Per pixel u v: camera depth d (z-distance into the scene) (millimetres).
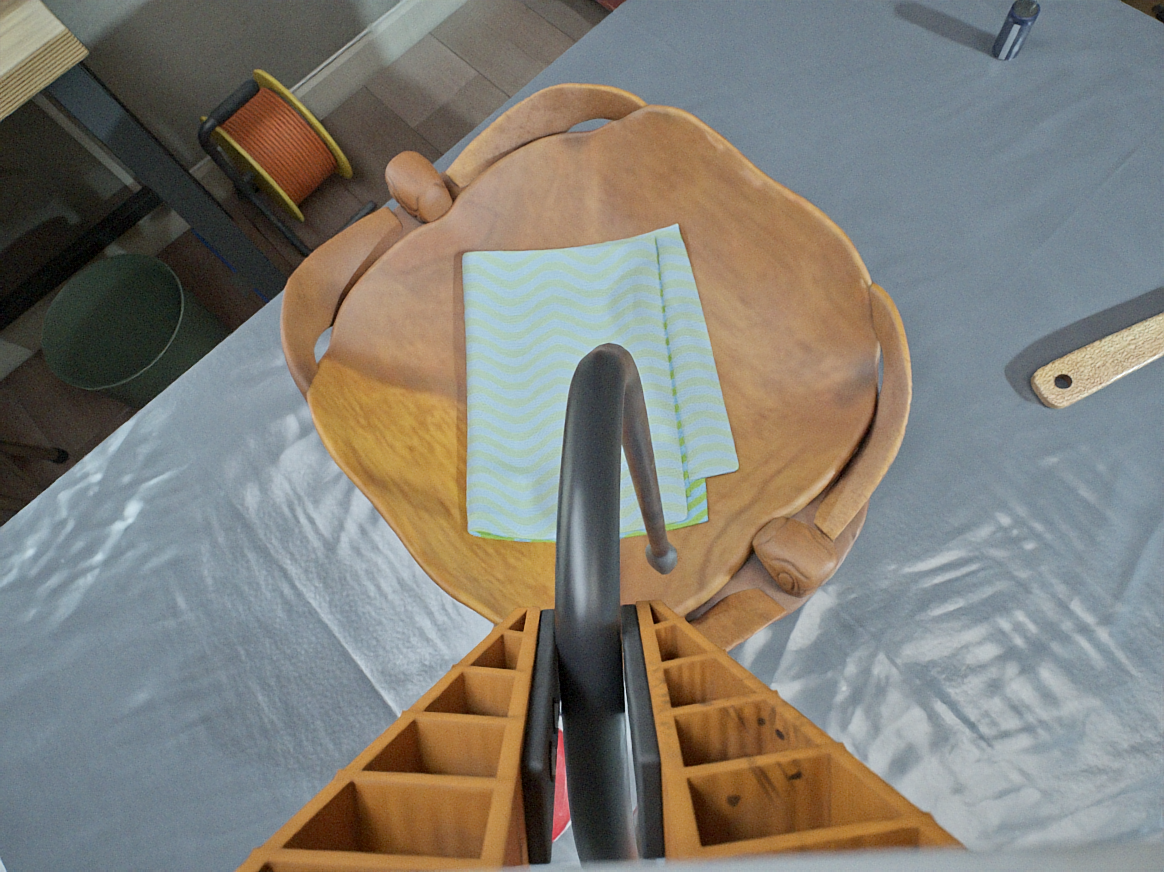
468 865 52
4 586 510
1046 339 470
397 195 478
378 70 1669
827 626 433
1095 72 525
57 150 1333
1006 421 457
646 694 75
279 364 537
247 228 1583
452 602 466
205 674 472
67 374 1231
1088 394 446
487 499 445
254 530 499
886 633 427
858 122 538
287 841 56
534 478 463
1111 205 492
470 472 458
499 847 54
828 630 432
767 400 456
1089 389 445
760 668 430
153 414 538
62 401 1506
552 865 412
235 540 498
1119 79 521
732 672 77
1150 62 522
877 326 409
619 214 505
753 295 470
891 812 56
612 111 477
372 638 465
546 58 1624
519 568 423
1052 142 513
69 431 1481
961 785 399
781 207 433
